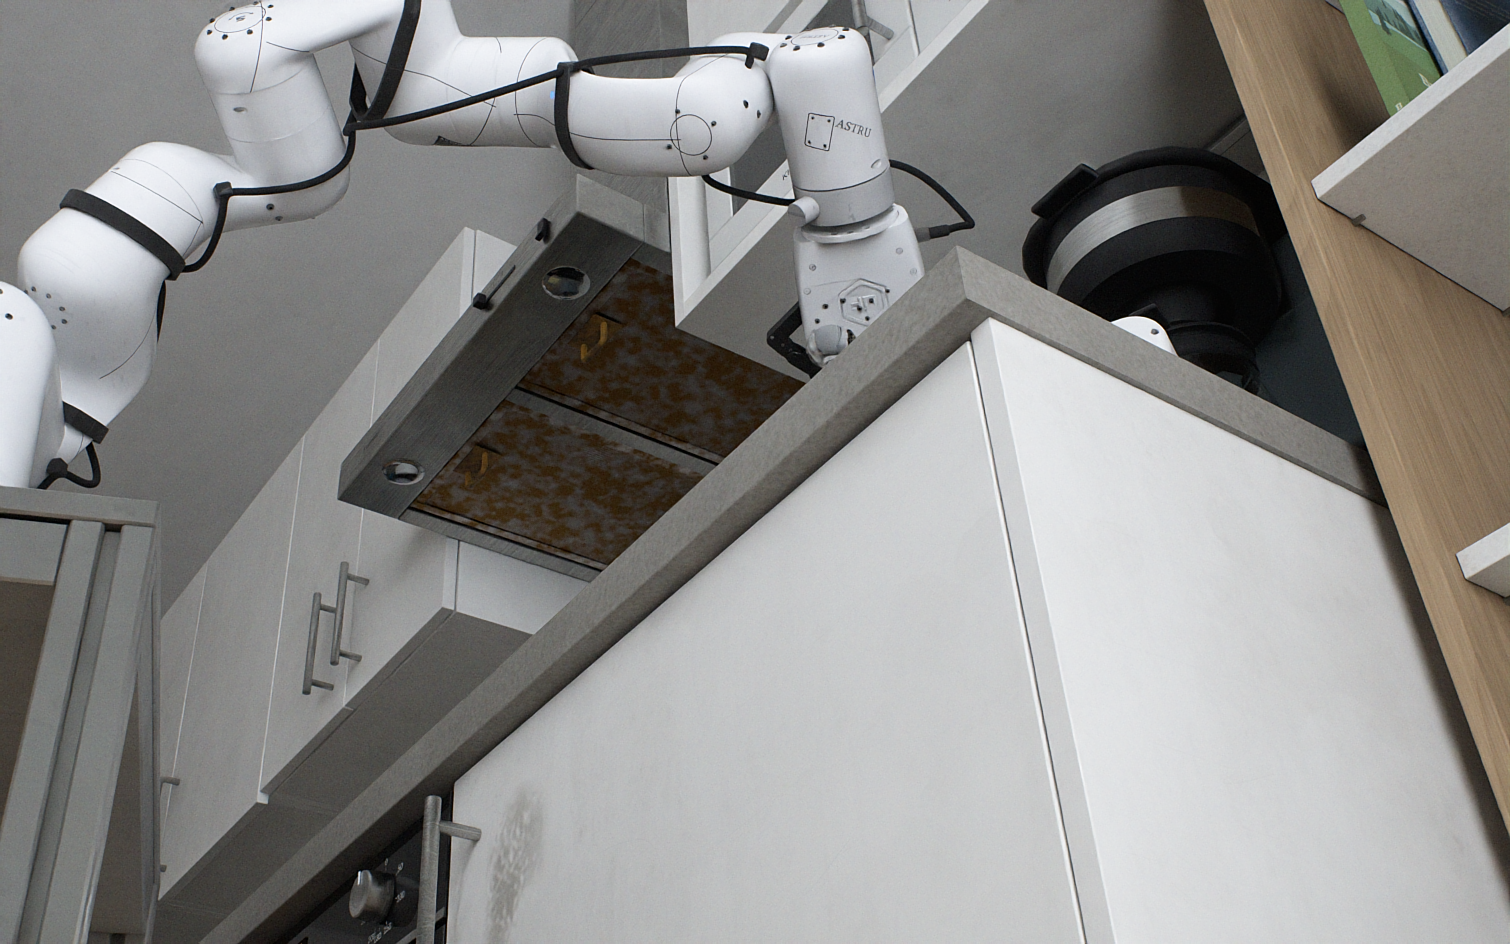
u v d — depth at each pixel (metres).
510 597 2.222
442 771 1.275
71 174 3.033
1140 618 0.828
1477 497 1.053
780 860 0.899
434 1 1.265
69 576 0.801
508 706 1.203
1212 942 0.724
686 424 2.063
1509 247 1.219
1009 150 1.581
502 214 3.172
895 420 0.942
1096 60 1.502
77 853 0.722
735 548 1.043
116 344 1.220
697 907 0.950
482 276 2.531
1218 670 0.845
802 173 1.237
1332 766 0.860
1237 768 0.808
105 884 1.066
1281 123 1.211
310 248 3.214
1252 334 1.342
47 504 0.821
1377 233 1.200
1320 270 1.117
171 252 1.225
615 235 1.792
